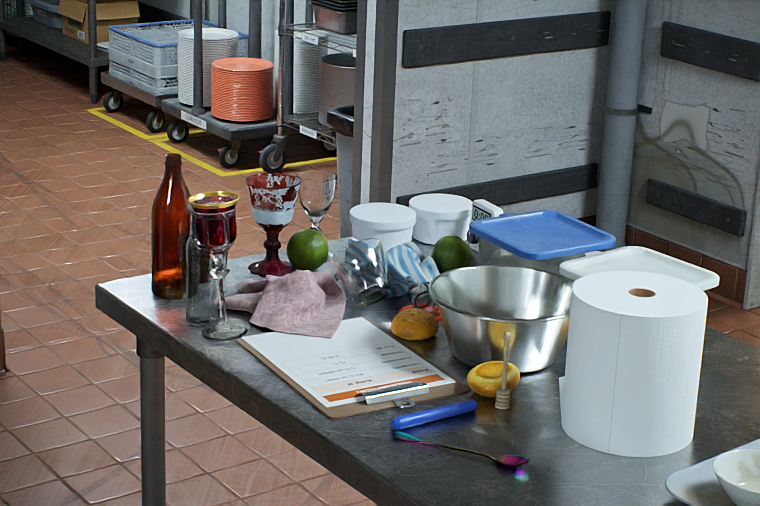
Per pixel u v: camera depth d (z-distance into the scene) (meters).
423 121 5.087
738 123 5.079
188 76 6.705
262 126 6.520
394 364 2.284
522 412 2.151
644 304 2.011
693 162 5.270
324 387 2.195
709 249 5.274
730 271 5.197
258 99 6.497
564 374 2.284
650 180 5.421
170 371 4.504
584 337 2.023
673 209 5.352
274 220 2.605
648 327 1.973
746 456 1.948
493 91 5.226
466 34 5.059
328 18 6.198
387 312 2.497
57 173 6.390
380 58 4.931
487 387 2.168
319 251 2.632
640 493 1.935
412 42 4.940
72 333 4.751
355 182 5.160
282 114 6.444
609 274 2.117
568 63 5.390
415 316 2.388
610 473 1.984
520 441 2.063
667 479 1.930
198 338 2.363
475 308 2.406
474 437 2.070
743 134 5.070
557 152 5.481
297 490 3.839
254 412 2.194
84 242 5.574
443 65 5.069
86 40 7.806
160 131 7.099
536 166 5.441
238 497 3.795
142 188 6.237
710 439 2.092
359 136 5.097
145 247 5.547
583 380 2.038
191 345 2.335
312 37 6.153
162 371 2.600
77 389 4.361
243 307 2.462
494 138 5.289
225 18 6.913
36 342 4.673
